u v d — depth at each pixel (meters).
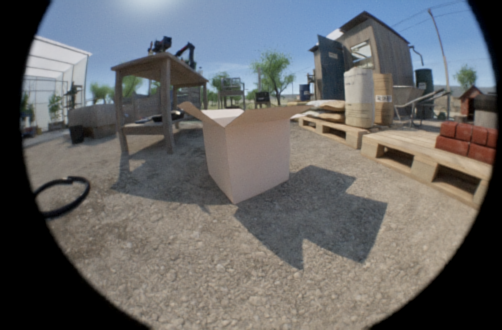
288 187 0.566
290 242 0.278
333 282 0.127
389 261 0.111
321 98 4.684
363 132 0.906
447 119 1.329
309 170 0.705
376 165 0.612
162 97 0.930
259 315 0.074
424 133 0.568
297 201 0.463
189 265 0.185
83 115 1.114
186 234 0.289
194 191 0.530
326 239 0.264
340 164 0.720
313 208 0.409
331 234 0.277
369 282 0.087
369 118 0.927
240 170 0.470
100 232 0.144
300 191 0.526
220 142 0.472
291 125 2.175
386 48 2.097
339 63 3.136
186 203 0.440
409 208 0.236
